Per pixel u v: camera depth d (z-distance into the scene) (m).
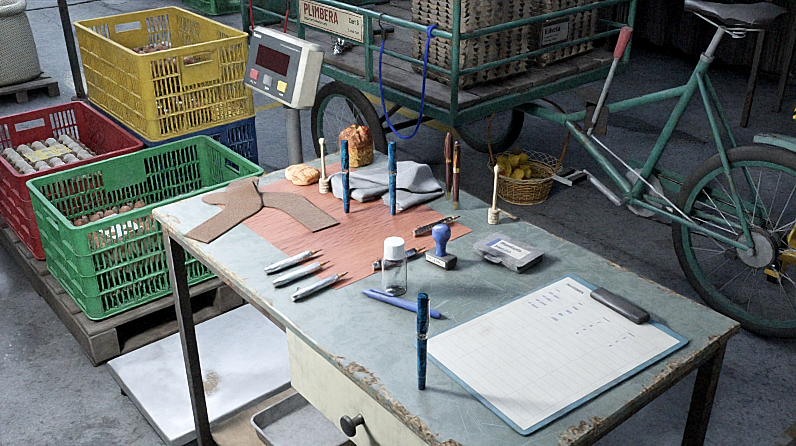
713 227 3.028
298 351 1.152
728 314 2.444
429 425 0.944
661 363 1.048
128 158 2.566
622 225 3.046
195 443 1.949
